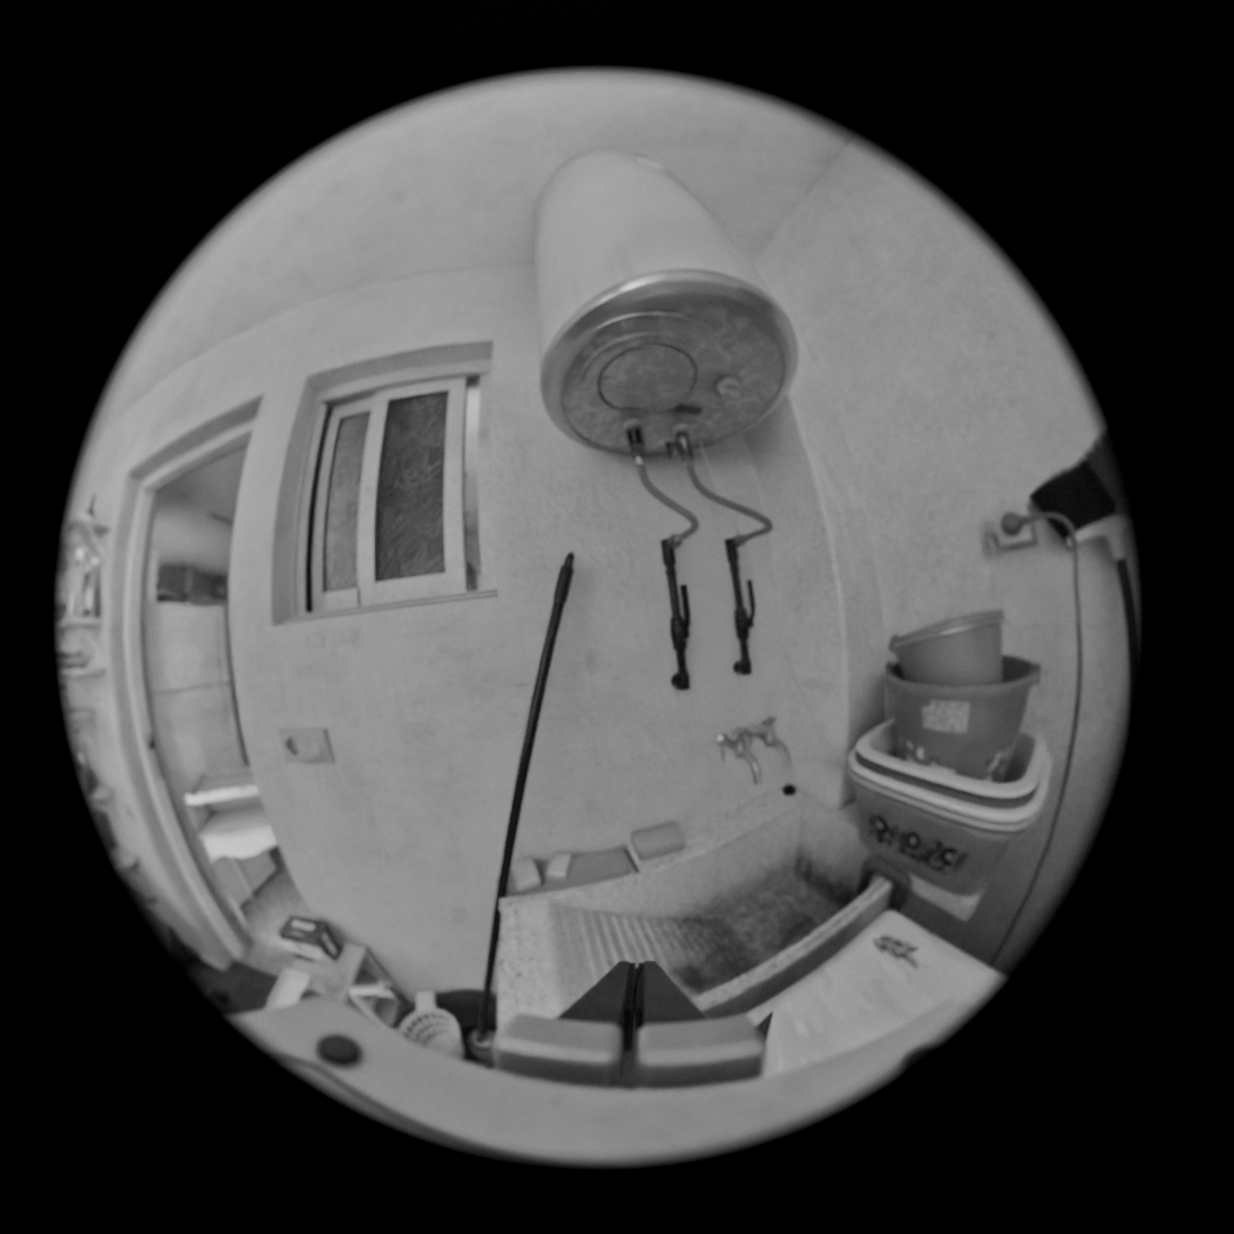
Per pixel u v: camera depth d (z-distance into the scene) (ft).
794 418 1.876
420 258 1.678
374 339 1.779
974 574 1.154
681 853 1.805
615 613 2.117
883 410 1.539
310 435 1.852
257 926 1.730
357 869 1.573
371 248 1.337
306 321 1.581
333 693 1.667
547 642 1.801
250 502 1.521
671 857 1.782
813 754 2.090
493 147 0.735
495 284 2.042
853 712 1.808
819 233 1.183
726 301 0.793
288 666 1.588
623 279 0.788
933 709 0.962
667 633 2.191
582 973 1.000
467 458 6.012
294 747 1.574
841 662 1.836
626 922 1.501
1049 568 0.634
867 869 1.097
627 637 2.126
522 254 1.959
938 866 0.751
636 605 2.152
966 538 1.175
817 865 1.774
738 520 2.386
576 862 1.852
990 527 0.929
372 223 1.081
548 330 1.099
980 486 0.996
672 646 2.194
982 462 0.936
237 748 3.191
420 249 1.575
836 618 1.861
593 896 1.557
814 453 1.857
